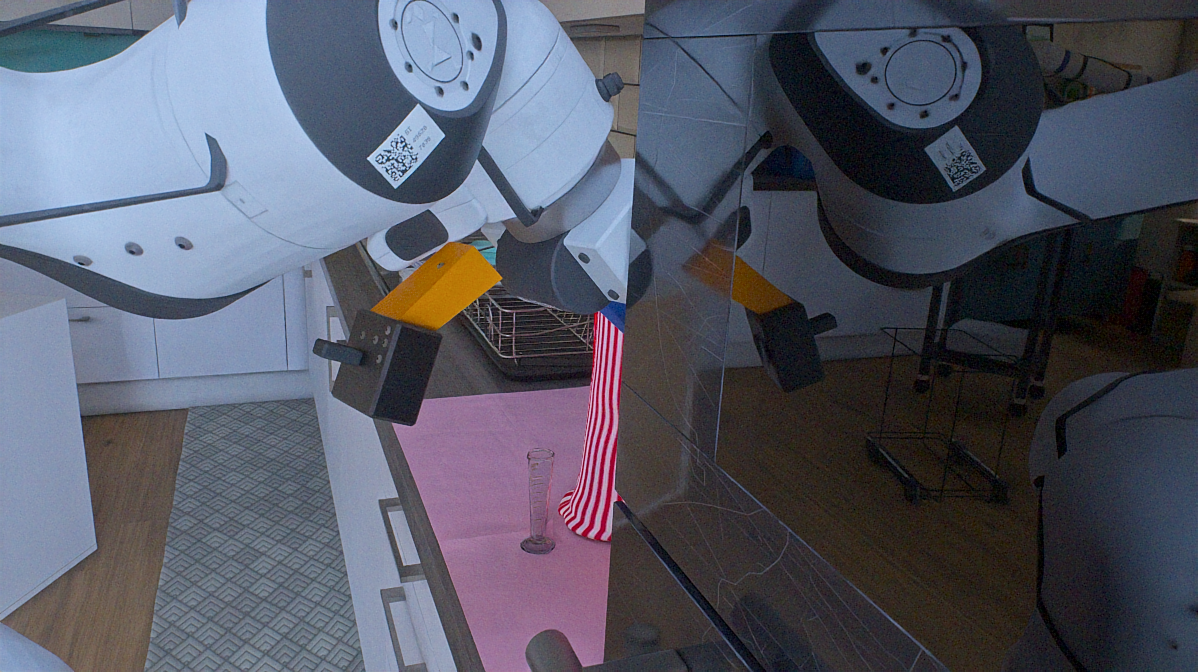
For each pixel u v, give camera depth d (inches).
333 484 96.78
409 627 45.04
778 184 13.02
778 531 11.22
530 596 29.93
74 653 80.43
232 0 10.32
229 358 134.21
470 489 37.23
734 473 12.45
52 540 90.41
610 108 15.81
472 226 15.80
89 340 126.64
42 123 11.86
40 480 87.99
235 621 85.91
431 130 10.88
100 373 128.41
